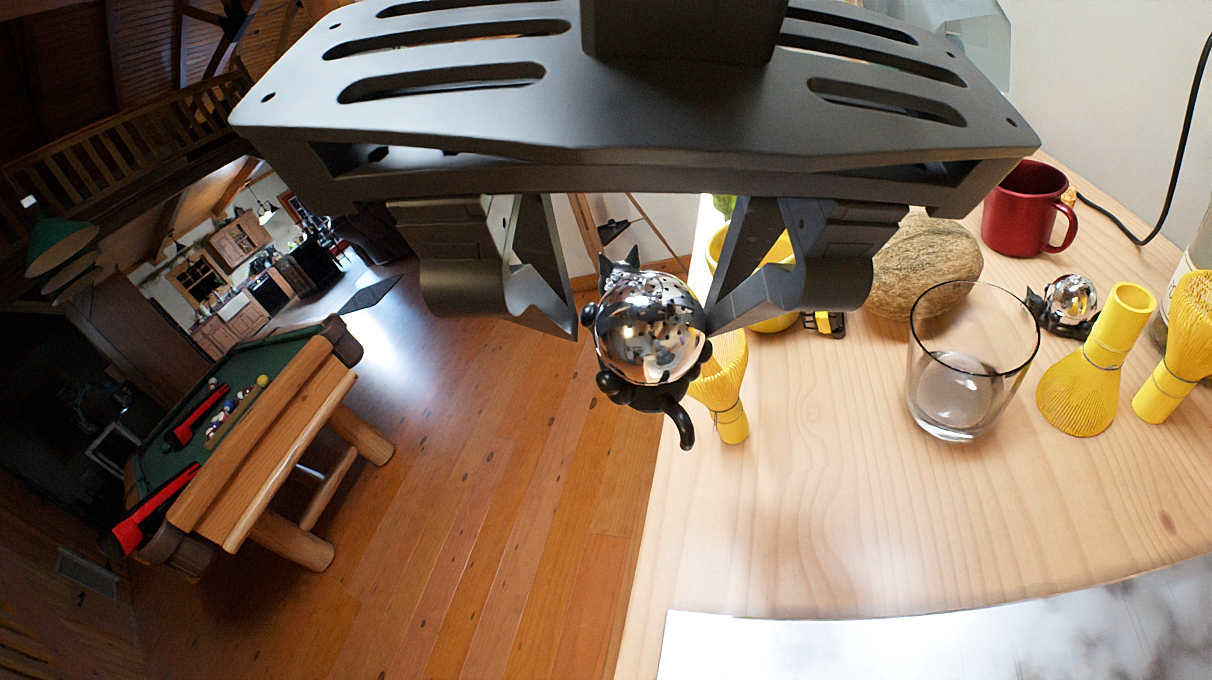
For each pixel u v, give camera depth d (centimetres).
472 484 146.3
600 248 149.9
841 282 8.3
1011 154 5.3
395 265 485.3
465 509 136.7
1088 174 34.8
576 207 144.9
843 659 15.0
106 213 212.6
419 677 84.0
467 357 227.7
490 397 189.1
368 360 280.1
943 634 13.8
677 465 30.2
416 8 6.1
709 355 15.2
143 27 291.9
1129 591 10.2
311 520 128.0
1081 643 10.0
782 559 21.6
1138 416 16.4
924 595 16.4
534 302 9.6
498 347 224.1
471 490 143.9
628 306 12.9
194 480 76.4
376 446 167.6
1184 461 12.8
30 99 181.4
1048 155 41.8
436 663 87.4
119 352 217.1
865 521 21.4
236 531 81.7
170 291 472.2
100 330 206.2
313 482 143.0
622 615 90.4
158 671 83.7
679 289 13.5
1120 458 15.5
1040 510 16.4
